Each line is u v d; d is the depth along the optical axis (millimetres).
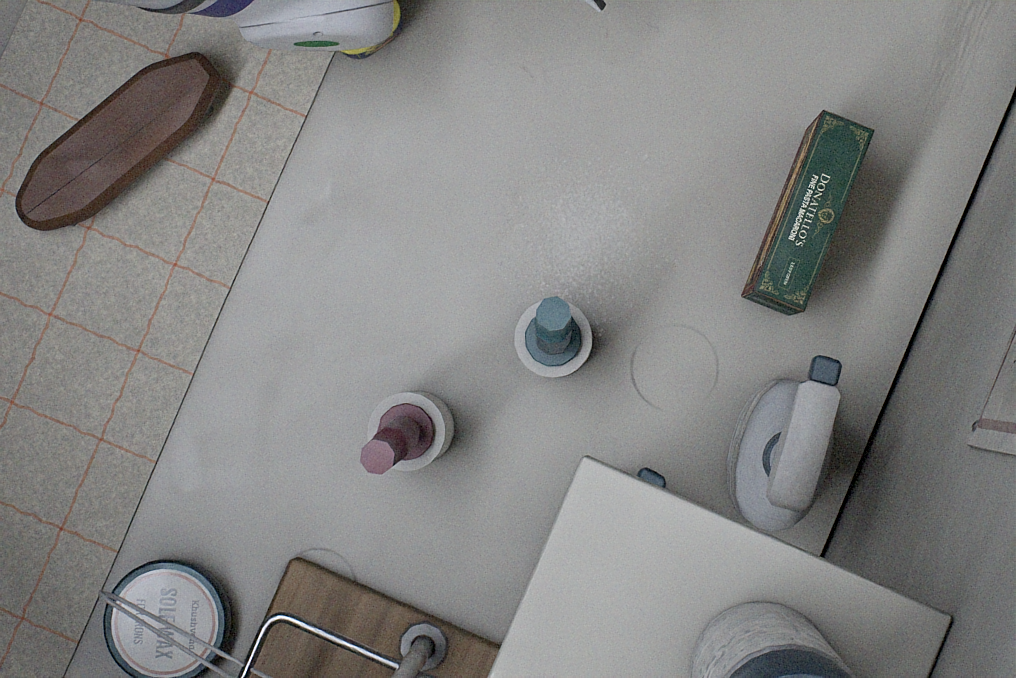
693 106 1738
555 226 1729
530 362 1614
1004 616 1028
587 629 1132
